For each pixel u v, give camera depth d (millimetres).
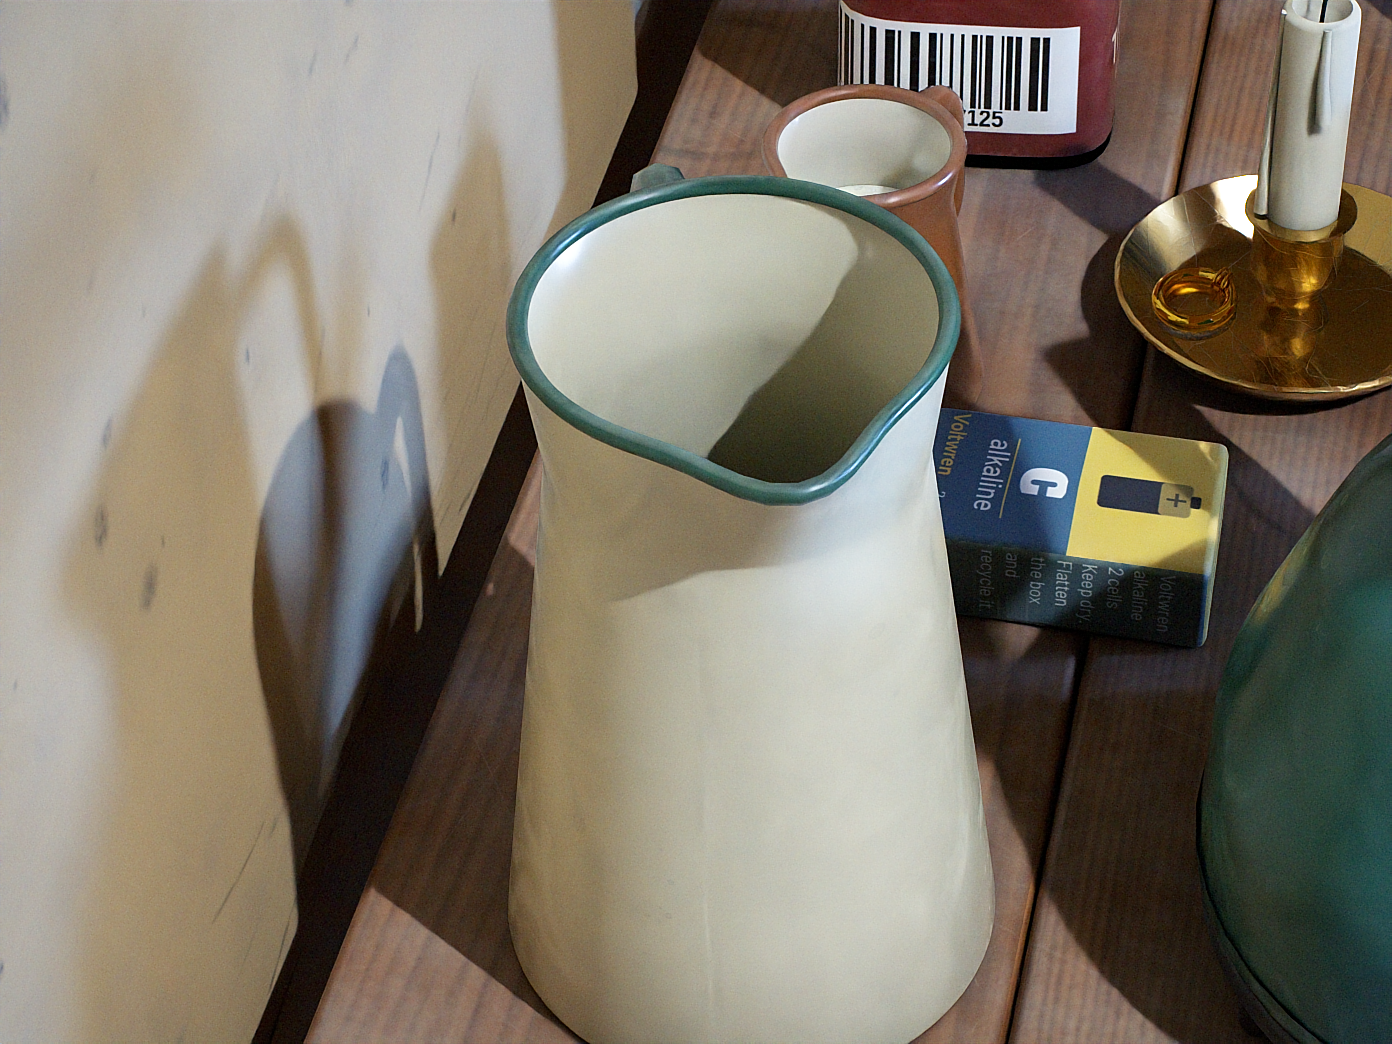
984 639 937
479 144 996
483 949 860
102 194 707
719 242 783
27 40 658
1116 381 1017
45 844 721
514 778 903
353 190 880
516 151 1039
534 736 805
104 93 701
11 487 678
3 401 669
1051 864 875
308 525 877
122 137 714
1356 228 1056
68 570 715
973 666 929
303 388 859
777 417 817
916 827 796
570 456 728
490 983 851
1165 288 1011
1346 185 1058
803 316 790
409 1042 838
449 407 1000
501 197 1029
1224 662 927
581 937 815
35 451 688
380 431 932
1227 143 1104
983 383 1018
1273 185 995
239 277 799
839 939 799
